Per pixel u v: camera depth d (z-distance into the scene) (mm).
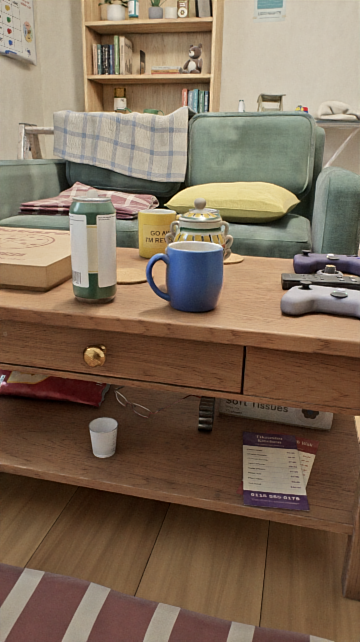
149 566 811
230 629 696
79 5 3550
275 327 646
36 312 702
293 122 1820
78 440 918
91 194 711
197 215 784
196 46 3274
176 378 722
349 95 3326
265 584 782
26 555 827
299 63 3337
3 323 763
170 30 3373
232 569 809
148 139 1927
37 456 867
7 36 3290
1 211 1693
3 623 699
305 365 670
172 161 1912
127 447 900
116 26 3297
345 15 3192
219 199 1529
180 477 821
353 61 3260
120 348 729
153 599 751
